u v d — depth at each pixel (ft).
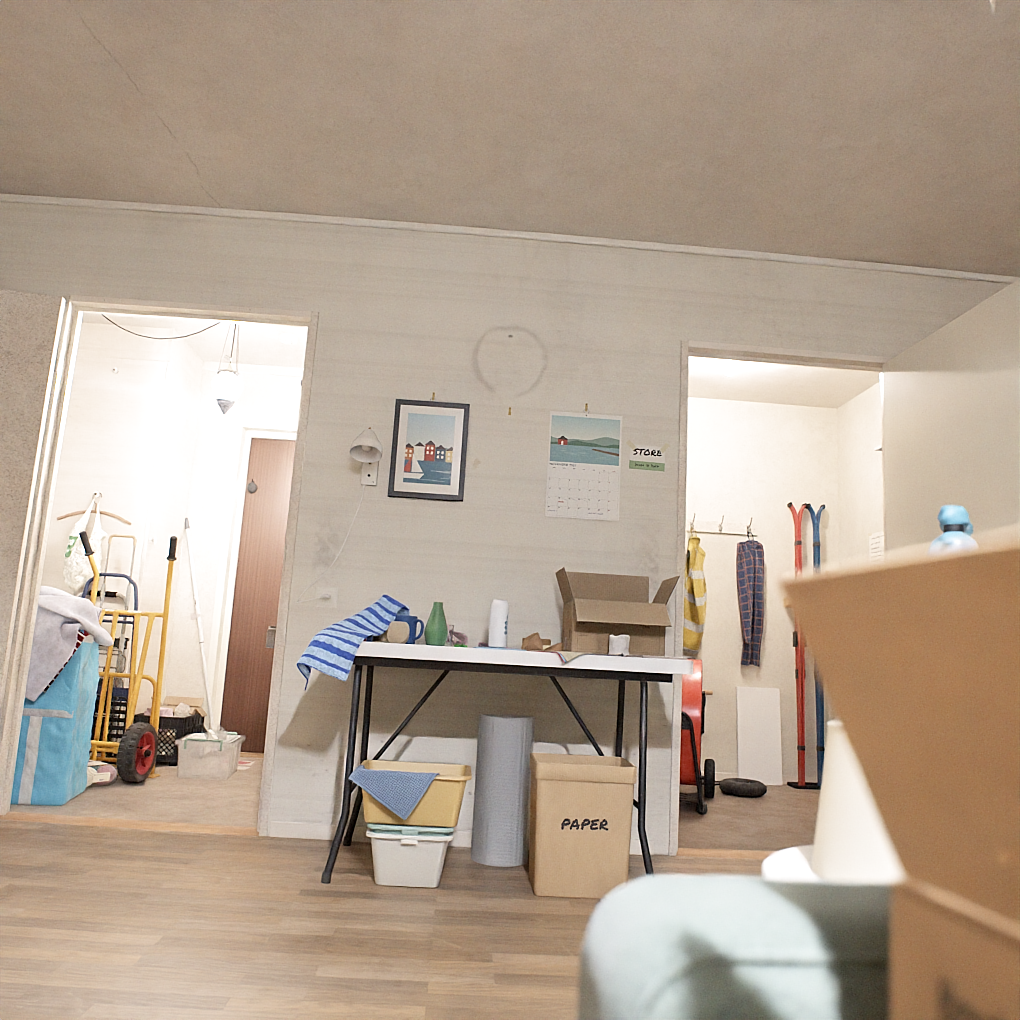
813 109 8.519
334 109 9.000
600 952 1.544
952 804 0.979
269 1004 5.338
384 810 8.279
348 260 11.269
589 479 10.923
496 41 7.839
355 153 9.810
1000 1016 0.945
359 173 10.232
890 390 11.187
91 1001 5.173
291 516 10.601
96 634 11.402
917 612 0.914
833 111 8.526
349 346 11.065
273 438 17.797
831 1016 1.338
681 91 8.387
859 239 11.071
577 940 6.940
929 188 9.773
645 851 8.440
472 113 8.946
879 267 11.644
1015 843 0.887
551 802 8.294
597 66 8.100
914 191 9.859
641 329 11.348
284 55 8.179
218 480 17.298
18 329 10.539
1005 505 8.696
